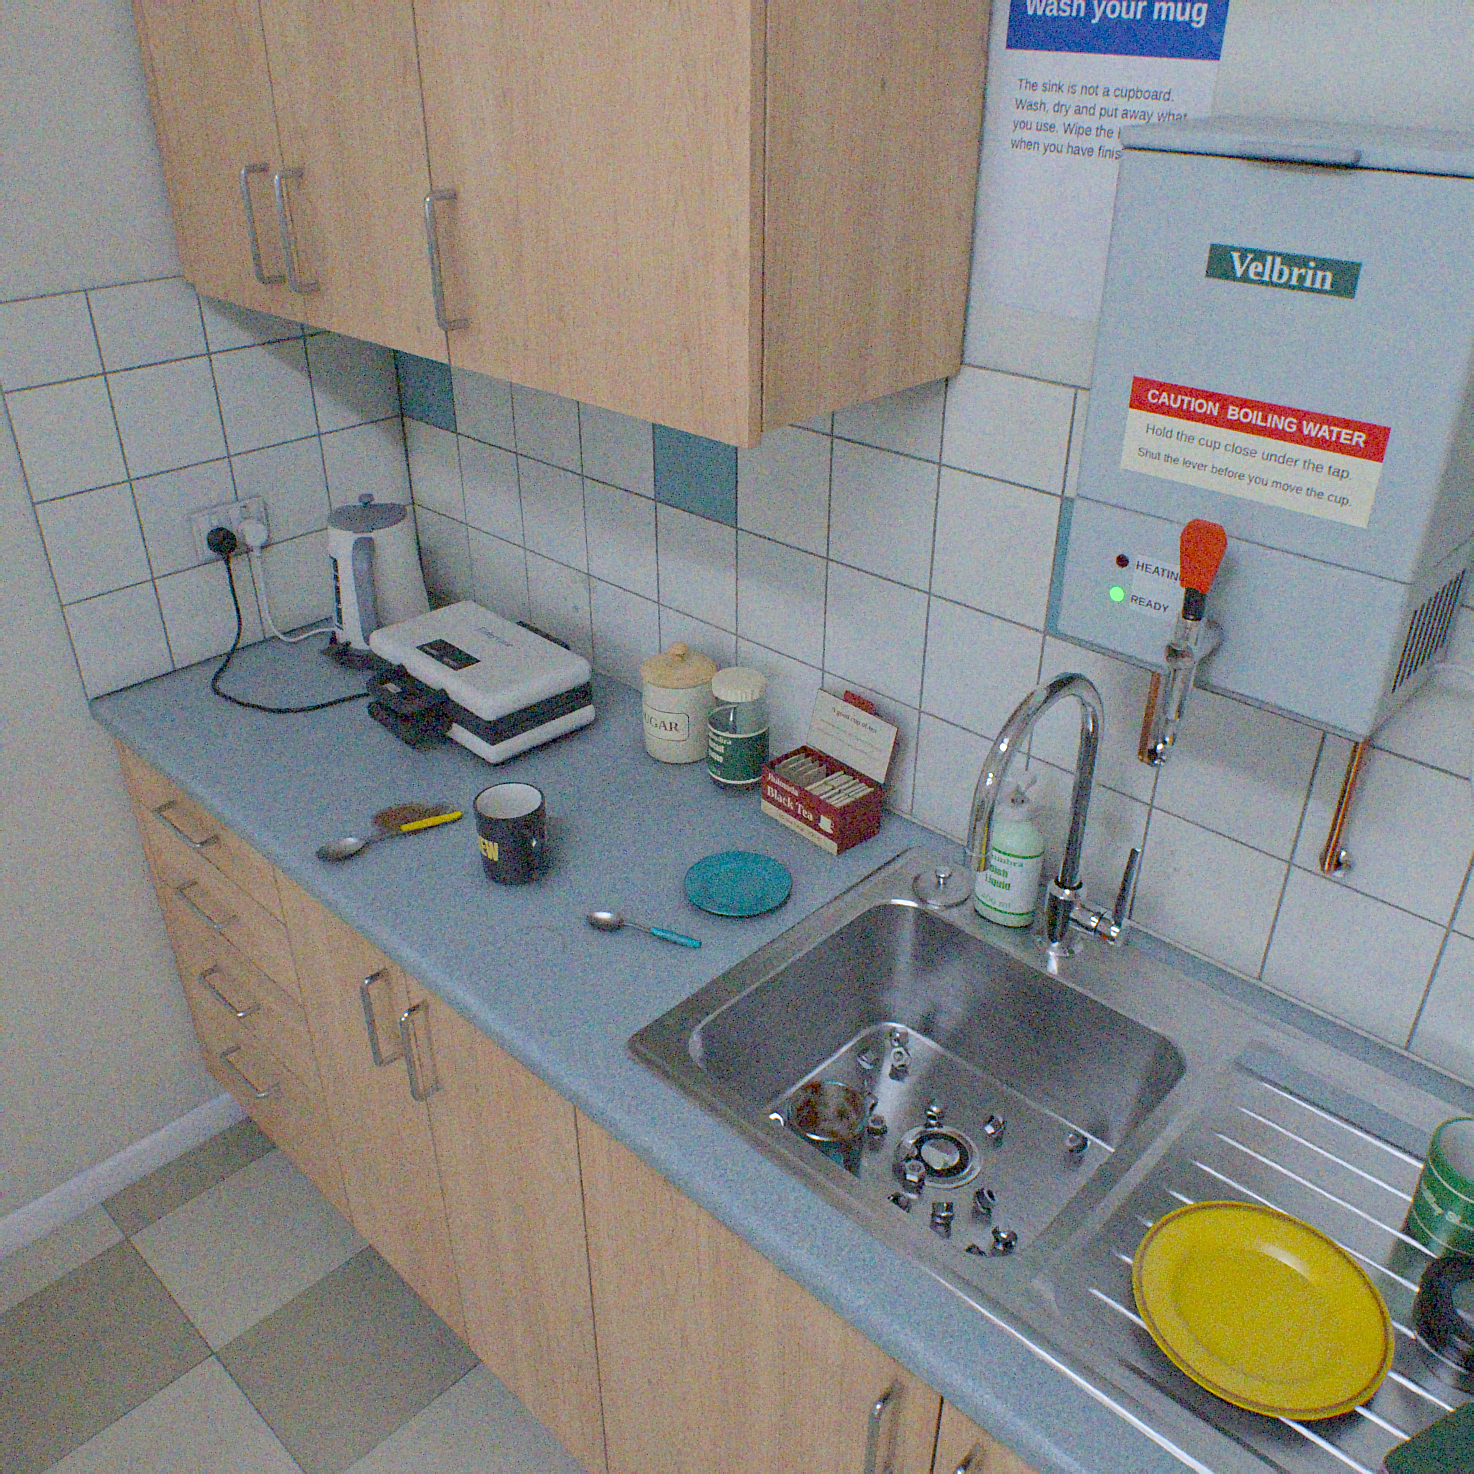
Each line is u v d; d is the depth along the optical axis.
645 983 1.339
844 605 1.558
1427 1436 0.877
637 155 1.090
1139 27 1.079
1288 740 1.216
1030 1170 1.338
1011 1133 1.382
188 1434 1.830
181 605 1.931
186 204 1.681
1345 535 0.935
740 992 1.324
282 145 1.469
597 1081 1.217
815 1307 1.091
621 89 1.075
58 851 1.932
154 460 1.824
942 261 1.234
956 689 1.483
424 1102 1.564
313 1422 1.849
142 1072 2.179
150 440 1.810
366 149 1.358
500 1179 1.483
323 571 2.090
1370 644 0.951
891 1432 1.080
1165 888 1.379
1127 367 1.006
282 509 1.998
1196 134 0.904
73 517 1.769
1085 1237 1.063
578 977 1.347
